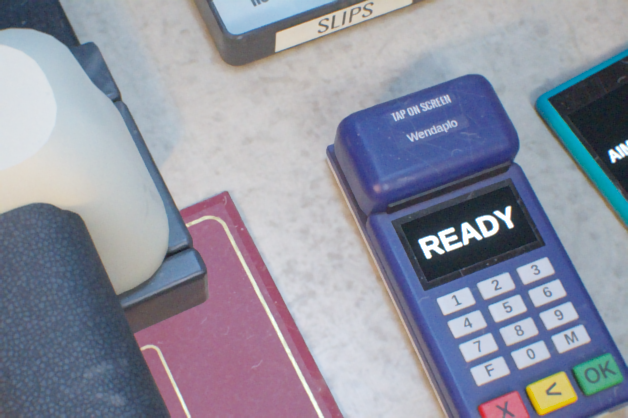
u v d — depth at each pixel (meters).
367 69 0.579
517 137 0.519
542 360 0.492
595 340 0.498
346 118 0.517
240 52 0.560
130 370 0.212
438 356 0.492
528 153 0.565
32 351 0.208
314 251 0.537
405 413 0.508
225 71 0.574
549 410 0.479
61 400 0.206
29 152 0.217
